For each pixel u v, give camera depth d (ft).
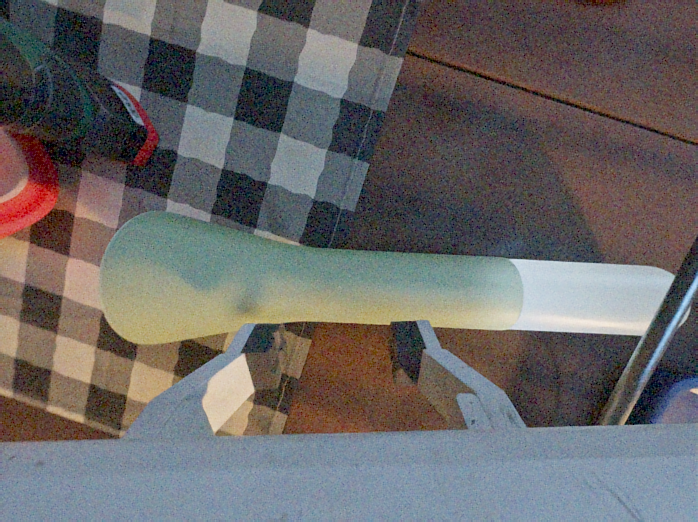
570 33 0.450
